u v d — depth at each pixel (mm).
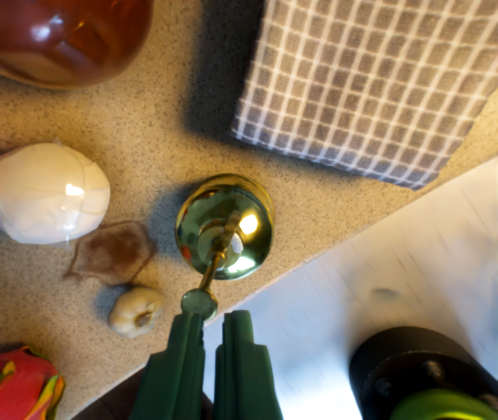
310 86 193
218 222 217
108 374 336
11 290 313
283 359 474
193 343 102
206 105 261
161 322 318
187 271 302
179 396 81
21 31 161
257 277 301
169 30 248
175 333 107
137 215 289
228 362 93
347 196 276
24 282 311
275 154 269
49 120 270
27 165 227
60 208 231
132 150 274
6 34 162
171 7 244
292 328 460
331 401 488
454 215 405
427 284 432
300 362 474
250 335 106
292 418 499
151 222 290
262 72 183
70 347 329
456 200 400
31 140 275
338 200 277
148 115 265
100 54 184
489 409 373
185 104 261
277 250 292
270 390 82
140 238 295
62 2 157
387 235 416
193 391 83
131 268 304
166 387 83
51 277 309
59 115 269
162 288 308
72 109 267
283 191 277
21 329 324
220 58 251
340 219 282
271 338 466
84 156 256
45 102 267
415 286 433
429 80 186
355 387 444
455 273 426
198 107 262
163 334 321
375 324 451
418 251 420
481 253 417
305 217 283
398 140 197
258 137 204
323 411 493
